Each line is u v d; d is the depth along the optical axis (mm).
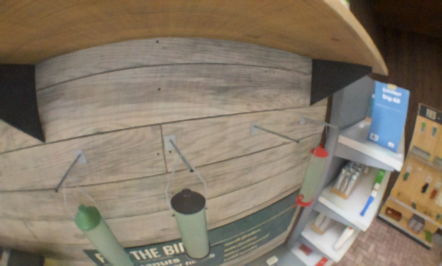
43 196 209
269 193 597
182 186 409
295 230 962
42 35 74
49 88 186
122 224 352
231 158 460
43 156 204
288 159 585
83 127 253
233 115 415
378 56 213
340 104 638
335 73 428
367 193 716
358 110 861
